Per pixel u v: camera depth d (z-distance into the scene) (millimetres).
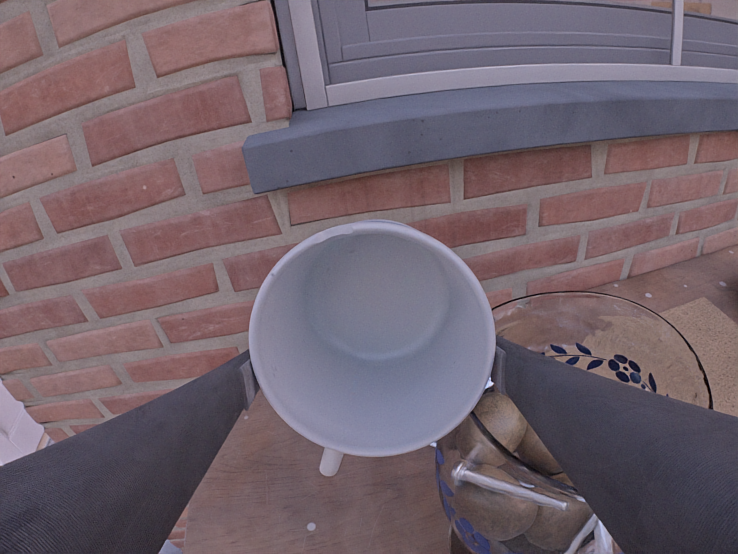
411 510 330
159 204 396
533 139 382
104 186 368
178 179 385
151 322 470
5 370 463
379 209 442
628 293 538
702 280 529
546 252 516
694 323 455
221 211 410
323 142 351
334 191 422
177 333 483
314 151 354
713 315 458
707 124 403
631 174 477
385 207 442
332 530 320
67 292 424
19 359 458
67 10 271
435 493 341
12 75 287
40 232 379
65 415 530
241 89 354
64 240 390
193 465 62
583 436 55
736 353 393
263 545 310
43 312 428
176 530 791
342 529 321
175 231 411
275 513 339
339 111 414
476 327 105
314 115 414
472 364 106
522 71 457
